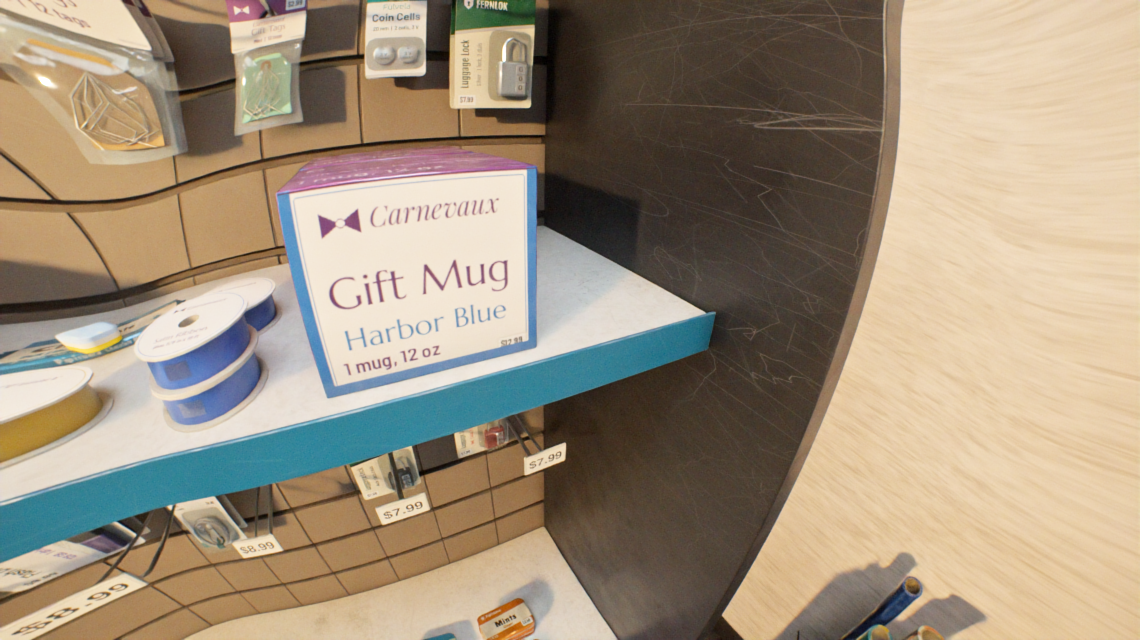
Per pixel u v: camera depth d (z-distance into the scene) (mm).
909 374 519
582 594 700
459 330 222
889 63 148
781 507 304
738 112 244
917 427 512
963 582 419
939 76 355
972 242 389
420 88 387
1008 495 366
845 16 154
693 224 306
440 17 359
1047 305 312
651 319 297
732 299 288
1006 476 368
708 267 302
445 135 424
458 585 701
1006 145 314
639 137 336
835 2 155
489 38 352
